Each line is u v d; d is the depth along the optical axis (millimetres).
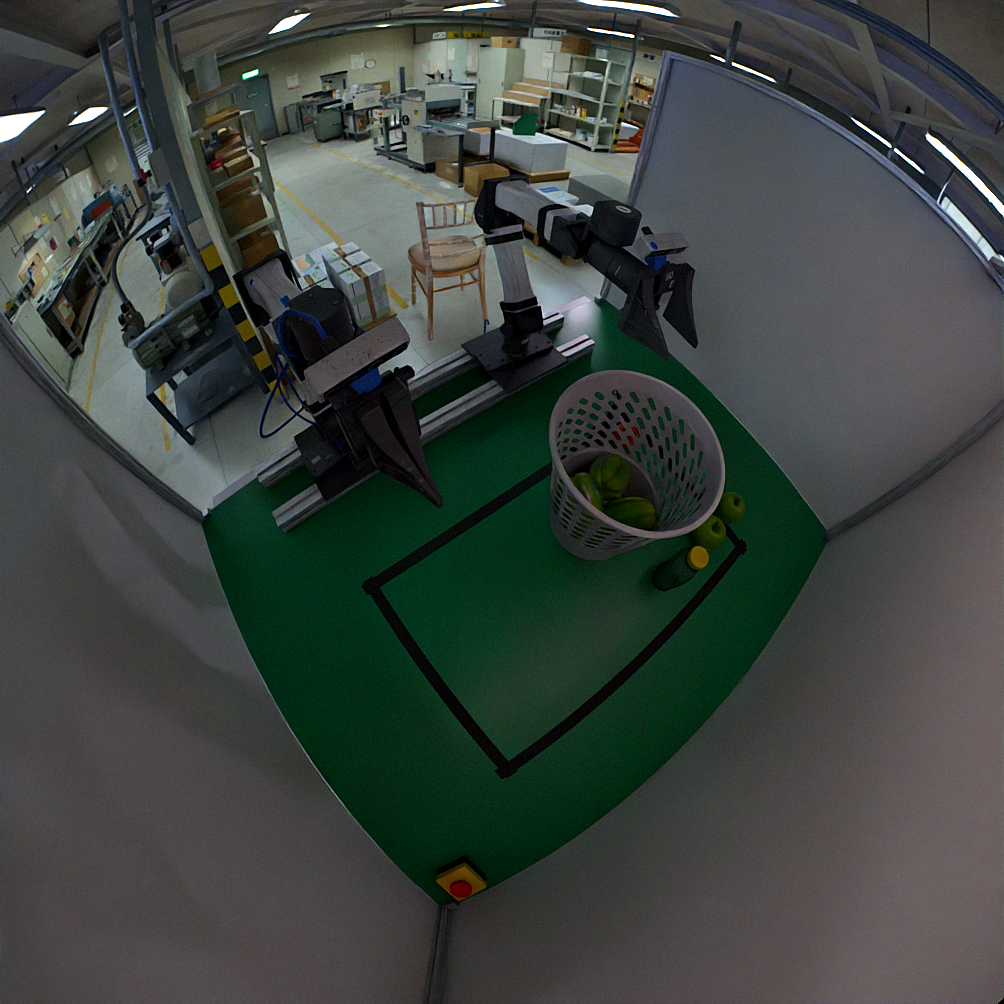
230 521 761
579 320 1096
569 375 991
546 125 4820
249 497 791
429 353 2170
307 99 4875
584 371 1002
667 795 479
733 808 329
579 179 2720
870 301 457
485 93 4933
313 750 570
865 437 620
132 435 1836
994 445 243
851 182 331
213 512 767
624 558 783
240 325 1420
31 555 180
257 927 133
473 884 428
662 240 409
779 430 860
